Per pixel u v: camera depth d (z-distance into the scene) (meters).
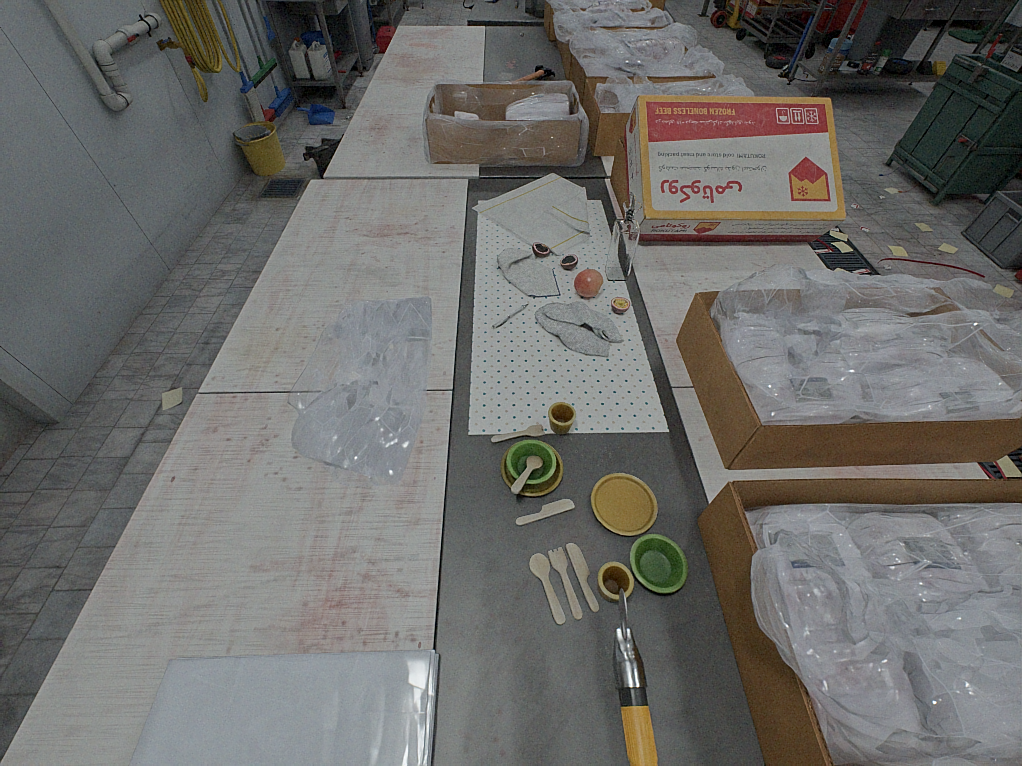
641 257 1.404
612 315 1.230
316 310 1.236
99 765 0.631
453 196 1.633
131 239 2.410
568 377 1.087
